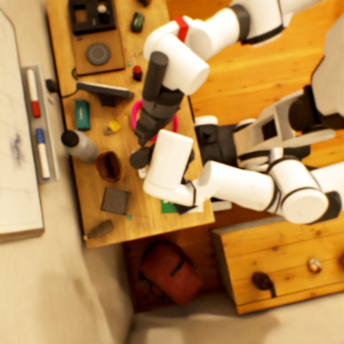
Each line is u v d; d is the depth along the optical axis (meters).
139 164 0.489
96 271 1.056
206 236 1.783
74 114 0.994
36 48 0.898
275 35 0.602
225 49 1.952
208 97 1.904
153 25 1.045
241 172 0.527
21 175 0.601
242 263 1.327
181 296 1.301
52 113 0.924
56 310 0.662
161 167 0.489
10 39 0.686
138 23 1.005
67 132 0.764
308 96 0.808
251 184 0.515
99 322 0.966
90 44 1.013
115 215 0.951
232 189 0.511
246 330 1.176
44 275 0.638
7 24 0.687
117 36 1.019
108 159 0.967
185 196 0.504
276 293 1.313
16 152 0.600
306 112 0.832
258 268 1.326
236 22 0.565
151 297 1.728
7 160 0.556
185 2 1.993
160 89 0.546
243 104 1.902
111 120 0.994
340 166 0.527
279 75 1.934
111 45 1.014
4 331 0.460
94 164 0.972
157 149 0.495
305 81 1.932
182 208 0.947
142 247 1.766
